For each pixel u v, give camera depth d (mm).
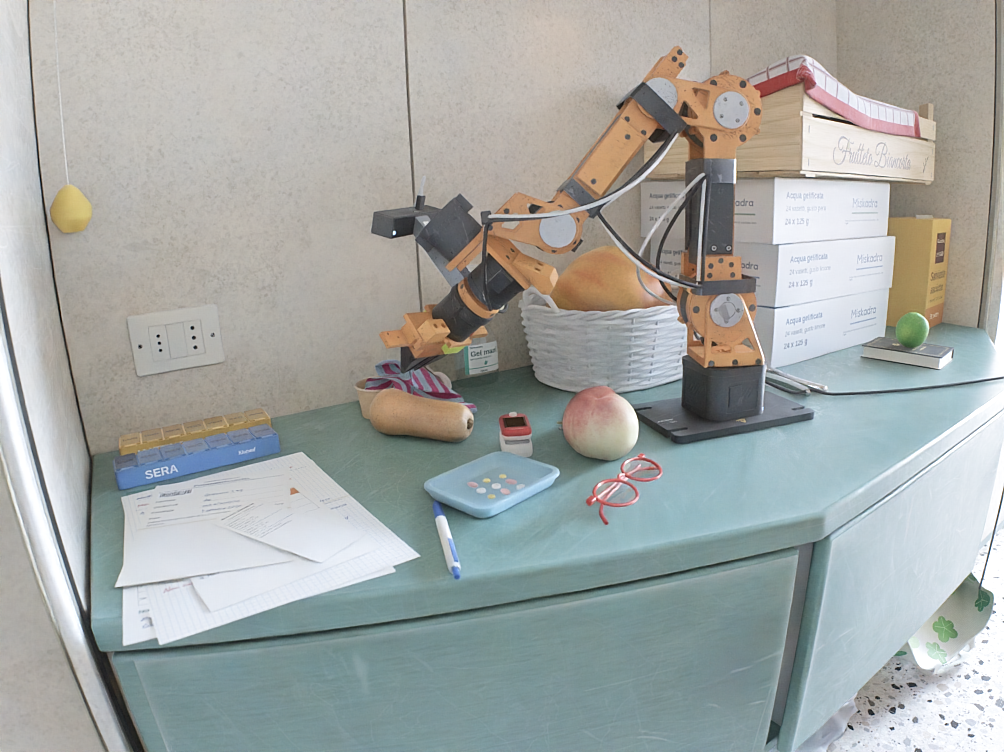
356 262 920
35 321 515
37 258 584
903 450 687
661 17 1127
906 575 751
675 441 745
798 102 853
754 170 934
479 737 539
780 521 556
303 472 698
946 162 1290
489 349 999
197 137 764
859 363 1050
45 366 534
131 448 731
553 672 538
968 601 1323
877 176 1126
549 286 742
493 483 644
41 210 664
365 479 681
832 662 666
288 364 896
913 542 738
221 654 462
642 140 698
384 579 495
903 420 778
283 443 793
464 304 765
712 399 776
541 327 961
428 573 503
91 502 638
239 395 867
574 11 1024
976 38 1166
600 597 527
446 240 730
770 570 565
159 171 749
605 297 910
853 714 1143
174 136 749
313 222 873
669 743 597
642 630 548
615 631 541
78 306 729
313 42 815
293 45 802
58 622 406
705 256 722
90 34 664
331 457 744
